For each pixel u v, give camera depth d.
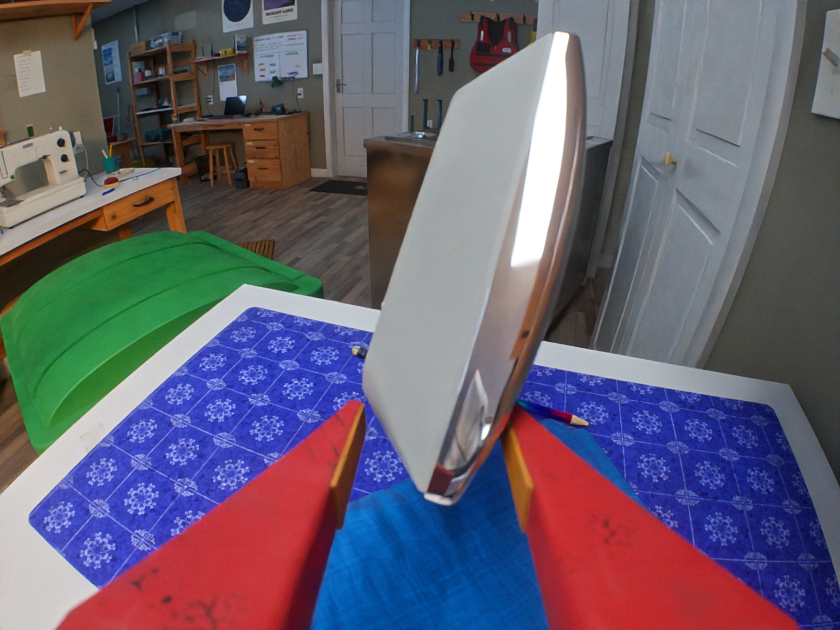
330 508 0.077
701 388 0.300
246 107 4.267
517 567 0.166
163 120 4.679
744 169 0.484
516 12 3.057
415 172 1.277
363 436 0.114
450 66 3.421
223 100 4.291
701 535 0.185
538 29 1.763
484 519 0.187
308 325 0.363
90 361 0.435
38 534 0.164
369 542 0.169
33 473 0.199
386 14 3.446
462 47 3.354
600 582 0.051
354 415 0.109
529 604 0.150
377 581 0.156
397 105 3.884
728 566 0.165
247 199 3.746
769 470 0.216
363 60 3.747
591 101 1.849
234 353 0.324
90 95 1.631
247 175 4.067
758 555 0.166
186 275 0.616
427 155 1.216
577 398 0.289
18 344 0.512
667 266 0.825
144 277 0.611
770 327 0.369
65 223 1.234
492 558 0.170
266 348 0.332
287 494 0.074
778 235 0.370
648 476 0.225
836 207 0.264
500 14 3.090
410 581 0.159
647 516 0.064
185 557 0.054
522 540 0.178
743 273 0.449
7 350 0.497
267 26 3.706
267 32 3.742
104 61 4.453
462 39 3.316
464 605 0.151
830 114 0.259
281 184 3.984
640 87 1.987
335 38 3.683
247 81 4.097
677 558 0.053
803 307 0.310
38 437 0.367
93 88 1.634
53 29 1.285
